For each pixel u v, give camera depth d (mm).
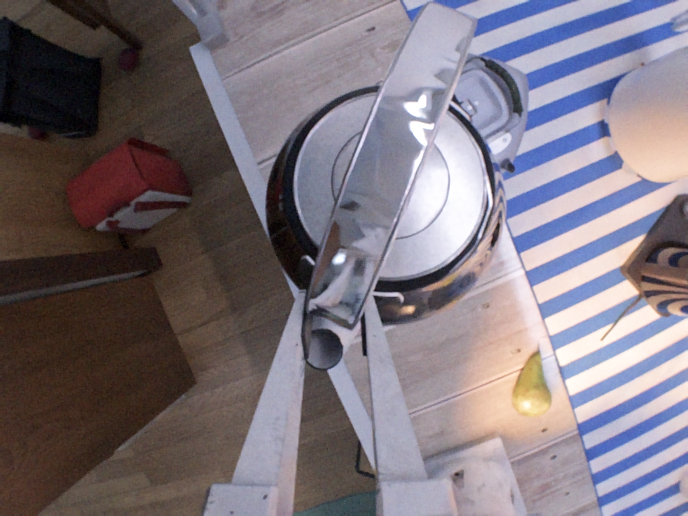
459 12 138
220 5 587
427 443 607
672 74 382
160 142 1350
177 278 1382
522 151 556
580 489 585
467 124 205
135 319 1215
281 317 1351
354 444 1360
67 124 1225
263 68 588
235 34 588
